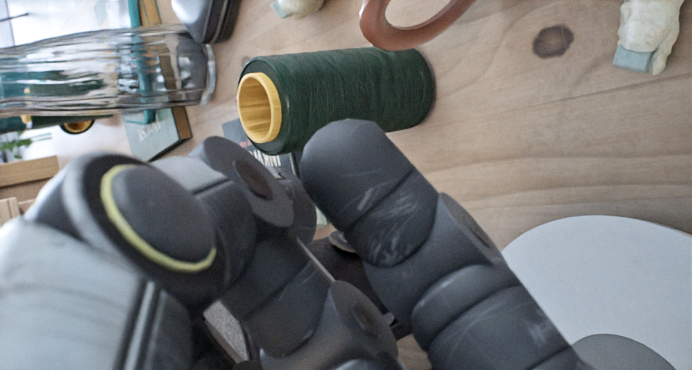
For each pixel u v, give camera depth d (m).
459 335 0.108
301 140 0.311
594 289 0.288
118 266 0.074
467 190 0.359
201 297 0.084
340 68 0.322
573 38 0.290
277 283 0.123
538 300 0.315
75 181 0.080
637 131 0.274
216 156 0.124
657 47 0.246
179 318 0.077
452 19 0.308
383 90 0.335
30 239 0.075
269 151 0.320
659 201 0.272
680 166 0.262
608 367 0.289
